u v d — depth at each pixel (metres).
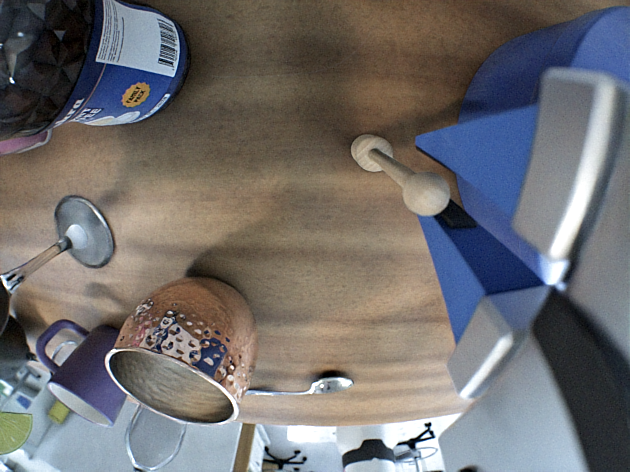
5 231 0.188
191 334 0.131
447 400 0.291
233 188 0.174
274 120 0.156
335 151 0.164
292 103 0.151
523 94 0.090
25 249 0.197
